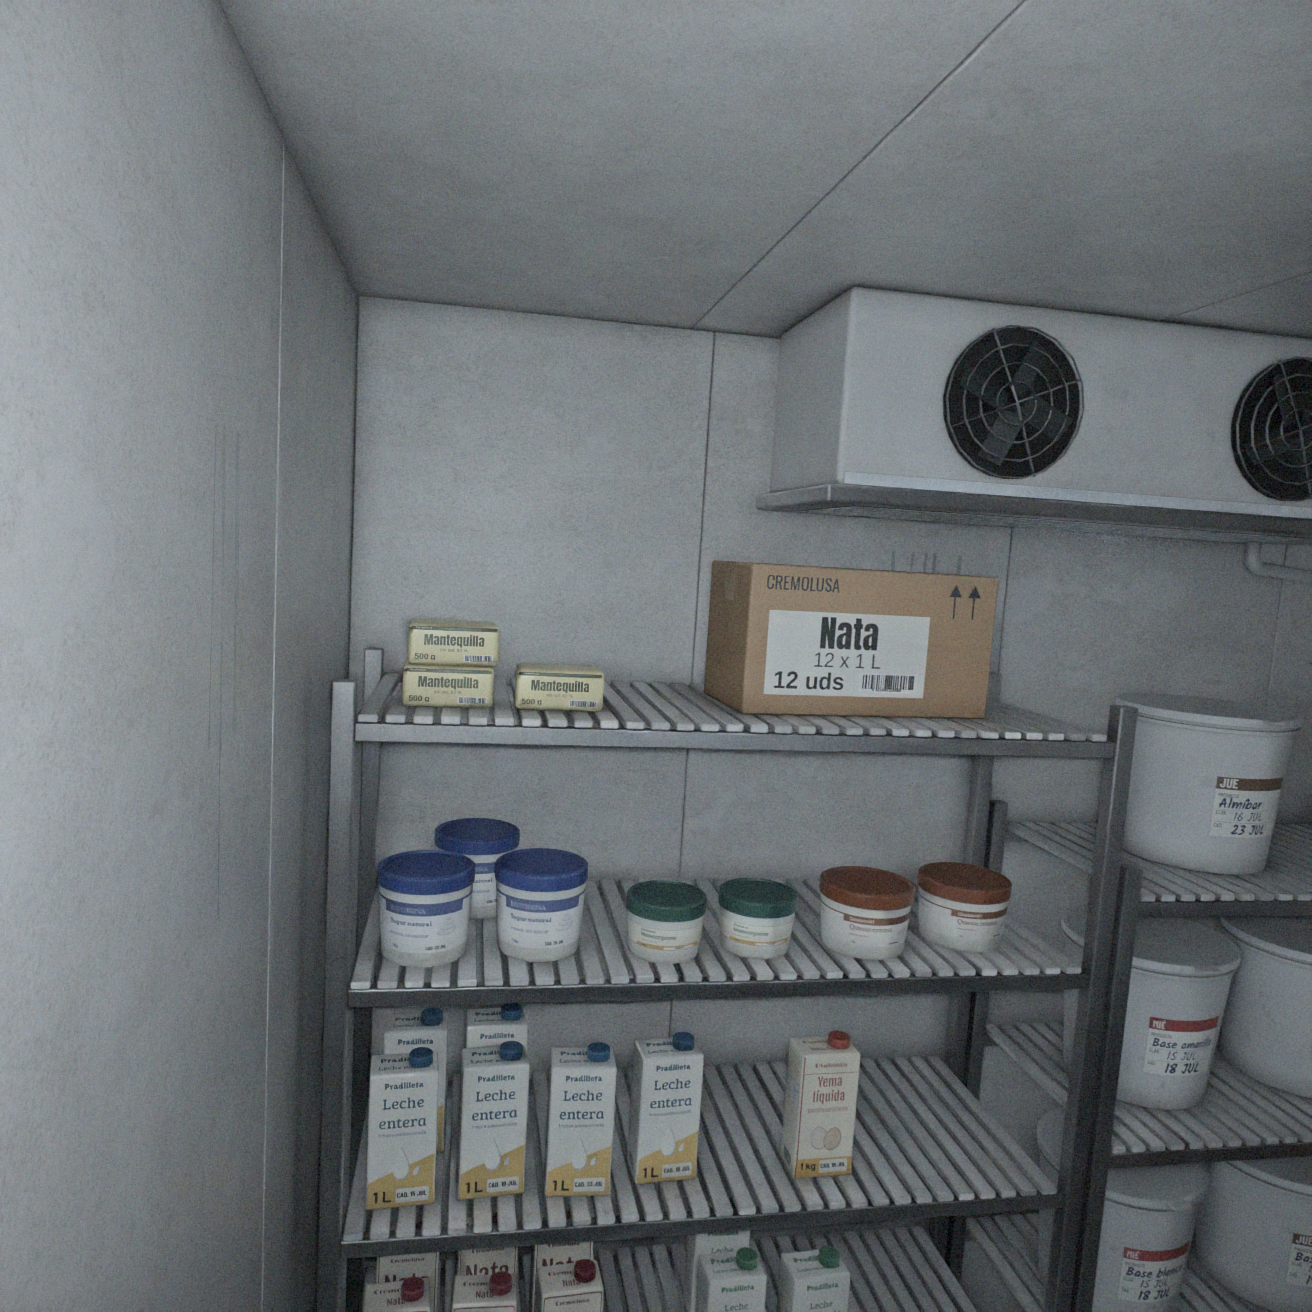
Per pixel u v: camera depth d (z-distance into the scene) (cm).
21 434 42.8
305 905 127.1
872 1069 180.5
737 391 167.8
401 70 80.0
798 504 146.1
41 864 46.5
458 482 161.3
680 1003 178.8
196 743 72.5
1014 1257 182.2
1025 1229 190.2
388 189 107.6
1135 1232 162.0
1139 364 141.5
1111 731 143.1
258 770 94.8
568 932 136.7
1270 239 106.8
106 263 51.6
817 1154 147.3
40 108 43.3
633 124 87.6
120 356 54.1
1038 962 146.2
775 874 179.2
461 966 132.5
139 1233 63.7
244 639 86.7
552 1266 147.5
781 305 146.7
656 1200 140.4
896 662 144.0
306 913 128.2
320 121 90.9
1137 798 164.9
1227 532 151.7
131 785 58.7
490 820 159.6
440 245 127.0
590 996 132.2
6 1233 44.4
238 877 88.0
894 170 94.3
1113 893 144.3
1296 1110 163.6
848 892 142.3
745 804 176.7
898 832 182.7
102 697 53.5
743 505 170.3
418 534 161.1
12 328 41.5
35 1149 47.2
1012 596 181.3
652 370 164.8
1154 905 146.3
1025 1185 148.9
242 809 88.5
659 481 167.2
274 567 98.5
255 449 88.0
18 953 44.5
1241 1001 174.6
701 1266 150.5
